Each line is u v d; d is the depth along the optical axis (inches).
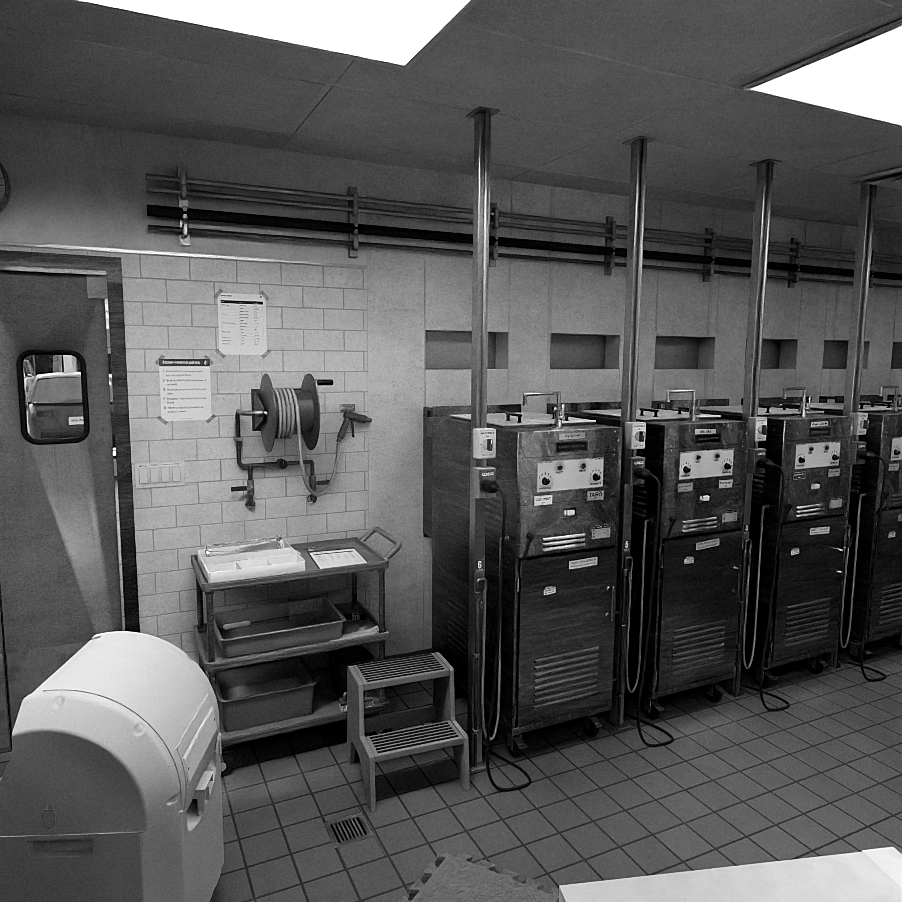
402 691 145.16
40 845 70.40
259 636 117.01
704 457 129.11
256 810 106.86
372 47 83.18
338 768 117.89
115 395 119.83
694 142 120.69
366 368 138.89
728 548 133.97
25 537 118.95
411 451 145.20
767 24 77.95
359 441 140.04
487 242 107.66
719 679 137.83
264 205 127.06
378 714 126.36
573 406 155.29
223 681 127.45
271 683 129.31
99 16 77.22
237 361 128.09
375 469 142.22
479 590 115.37
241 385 128.90
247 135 118.64
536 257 150.45
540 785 113.62
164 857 72.23
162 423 123.81
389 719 120.58
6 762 118.93
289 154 127.90
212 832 85.19
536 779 115.24
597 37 81.41
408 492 146.00
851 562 158.50
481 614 116.09
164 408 123.62
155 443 123.69
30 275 114.86
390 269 138.64
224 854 97.40
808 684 149.62
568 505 117.03
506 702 118.78
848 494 153.57
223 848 90.34
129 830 69.98
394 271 139.05
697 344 182.80
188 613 129.57
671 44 83.08
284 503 134.94
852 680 151.62
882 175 139.00
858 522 155.14
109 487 123.67
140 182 118.01
